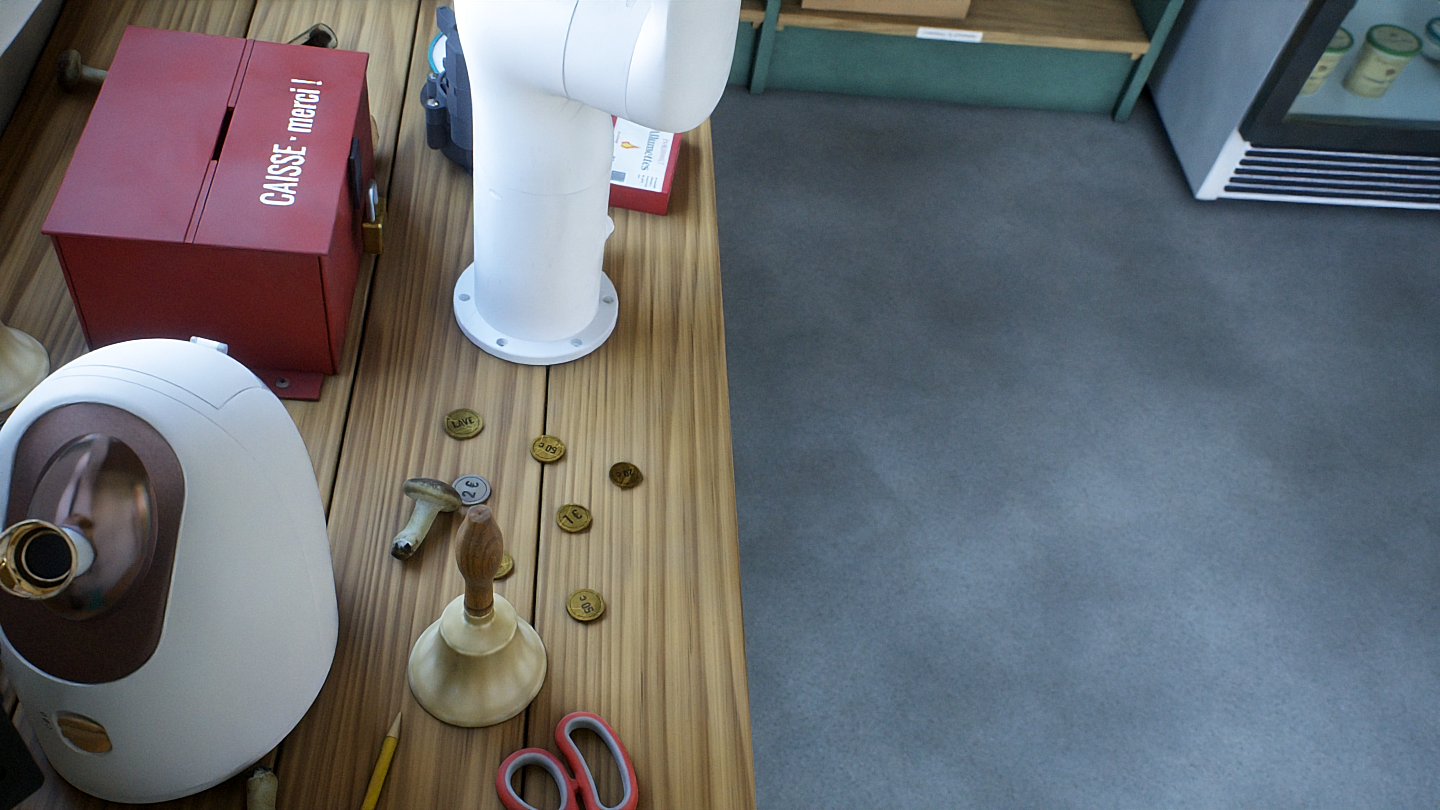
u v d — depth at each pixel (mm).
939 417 2242
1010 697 1898
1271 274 2613
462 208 1098
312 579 718
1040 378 2338
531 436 946
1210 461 2259
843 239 2518
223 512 630
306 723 782
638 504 919
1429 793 1898
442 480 910
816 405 2221
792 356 2291
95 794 731
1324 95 2609
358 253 1023
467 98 1037
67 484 607
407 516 887
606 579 875
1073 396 2319
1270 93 2456
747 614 1927
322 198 899
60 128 1092
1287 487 2243
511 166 873
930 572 2023
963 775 1807
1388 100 2622
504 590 858
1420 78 2687
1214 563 2113
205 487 621
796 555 2009
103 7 1203
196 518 624
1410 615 2100
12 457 623
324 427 927
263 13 1234
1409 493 2272
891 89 2828
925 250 2528
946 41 2746
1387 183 2692
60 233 845
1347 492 2254
